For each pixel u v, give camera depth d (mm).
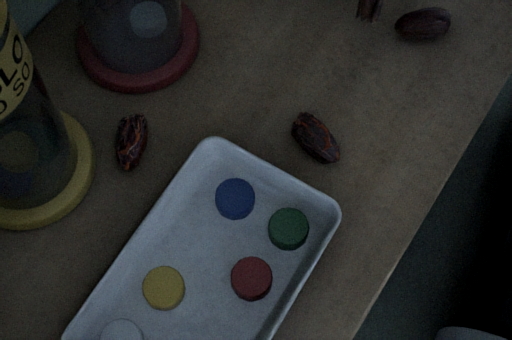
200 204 535
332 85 581
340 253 522
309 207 529
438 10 586
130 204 540
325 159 539
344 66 589
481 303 1122
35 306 508
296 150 557
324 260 520
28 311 507
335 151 537
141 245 513
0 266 521
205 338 493
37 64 594
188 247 521
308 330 499
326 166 551
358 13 572
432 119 567
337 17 610
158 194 543
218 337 493
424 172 548
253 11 613
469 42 597
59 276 517
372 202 538
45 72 591
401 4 614
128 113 573
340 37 601
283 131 564
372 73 586
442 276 1333
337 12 612
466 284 1326
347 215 534
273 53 595
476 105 572
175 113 573
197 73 588
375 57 592
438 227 1374
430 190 541
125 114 573
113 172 552
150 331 496
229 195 525
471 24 605
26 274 518
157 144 561
